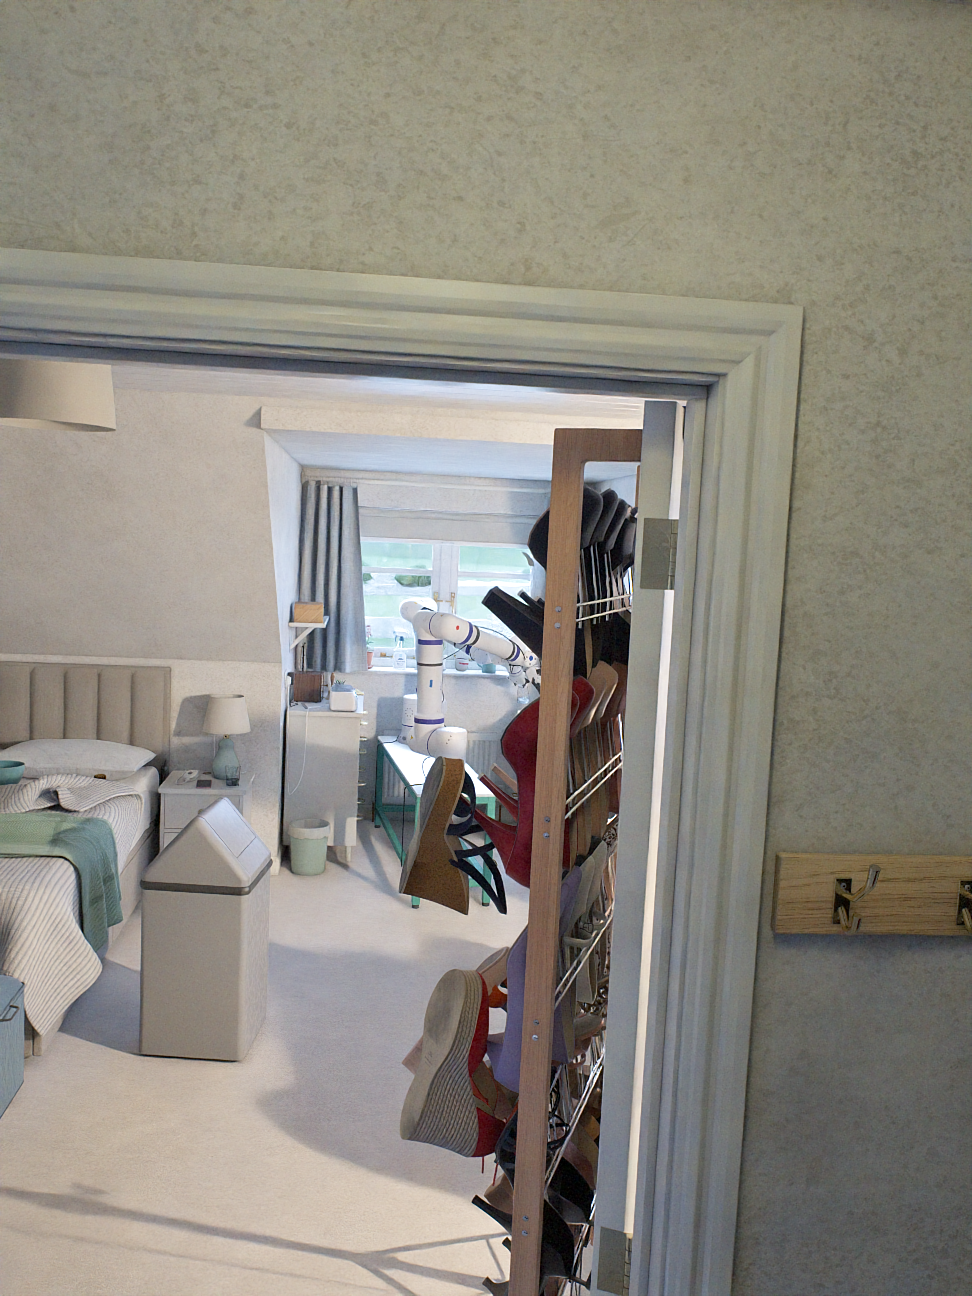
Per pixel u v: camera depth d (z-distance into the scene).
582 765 1.515
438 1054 1.331
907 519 1.057
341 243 0.980
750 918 1.062
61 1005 3.615
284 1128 3.313
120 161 0.954
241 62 0.956
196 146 0.959
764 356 1.015
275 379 3.603
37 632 5.350
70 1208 2.880
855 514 1.052
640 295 0.993
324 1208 2.931
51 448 4.308
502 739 1.310
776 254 1.020
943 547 1.064
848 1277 1.131
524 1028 1.293
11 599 5.121
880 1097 1.114
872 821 1.084
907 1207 1.130
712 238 1.012
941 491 1.058
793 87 1.006
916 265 1.034
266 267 0.958
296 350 0.985
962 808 1.092
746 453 1.018
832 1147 1.115
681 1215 1.093
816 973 1.094
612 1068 1.218
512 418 4.240
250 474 4.461
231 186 0.966
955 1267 1.142
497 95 0.981
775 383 1.014
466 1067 1.337
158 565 4.939
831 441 1.042
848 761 1.076
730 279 1.018
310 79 0.963
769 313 1.006
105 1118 3.321
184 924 3.653
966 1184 1.134
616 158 0.996
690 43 0.993
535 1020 1.286
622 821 1.193
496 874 1.434
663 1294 1.112
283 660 5.720
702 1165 1.087
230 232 0.969
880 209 1.025
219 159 0.962
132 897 4.951
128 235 0.961
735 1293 1.120
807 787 1.074
